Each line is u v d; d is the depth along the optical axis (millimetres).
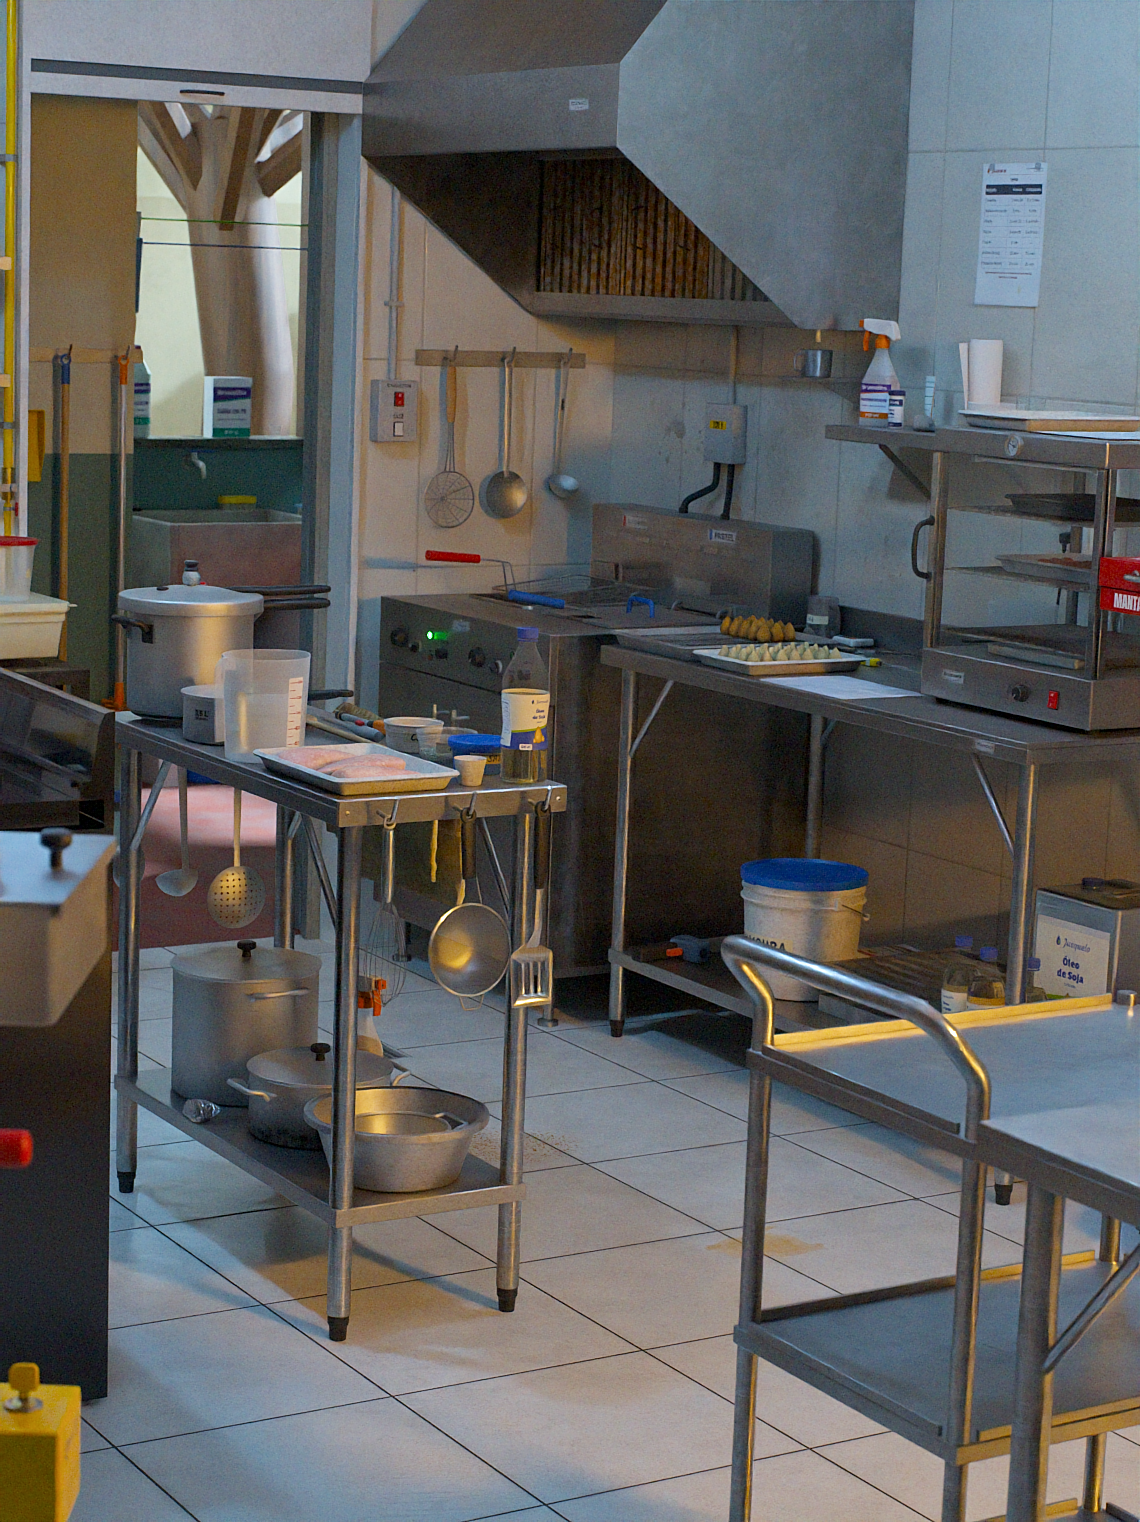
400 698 7169
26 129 6710
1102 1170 2745
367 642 7401
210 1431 4333
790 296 6471
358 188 7192
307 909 7532
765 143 6376
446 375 7355
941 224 6489
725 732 6843
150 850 8623
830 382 6664
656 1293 4997
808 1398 4548
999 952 6452
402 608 7136
